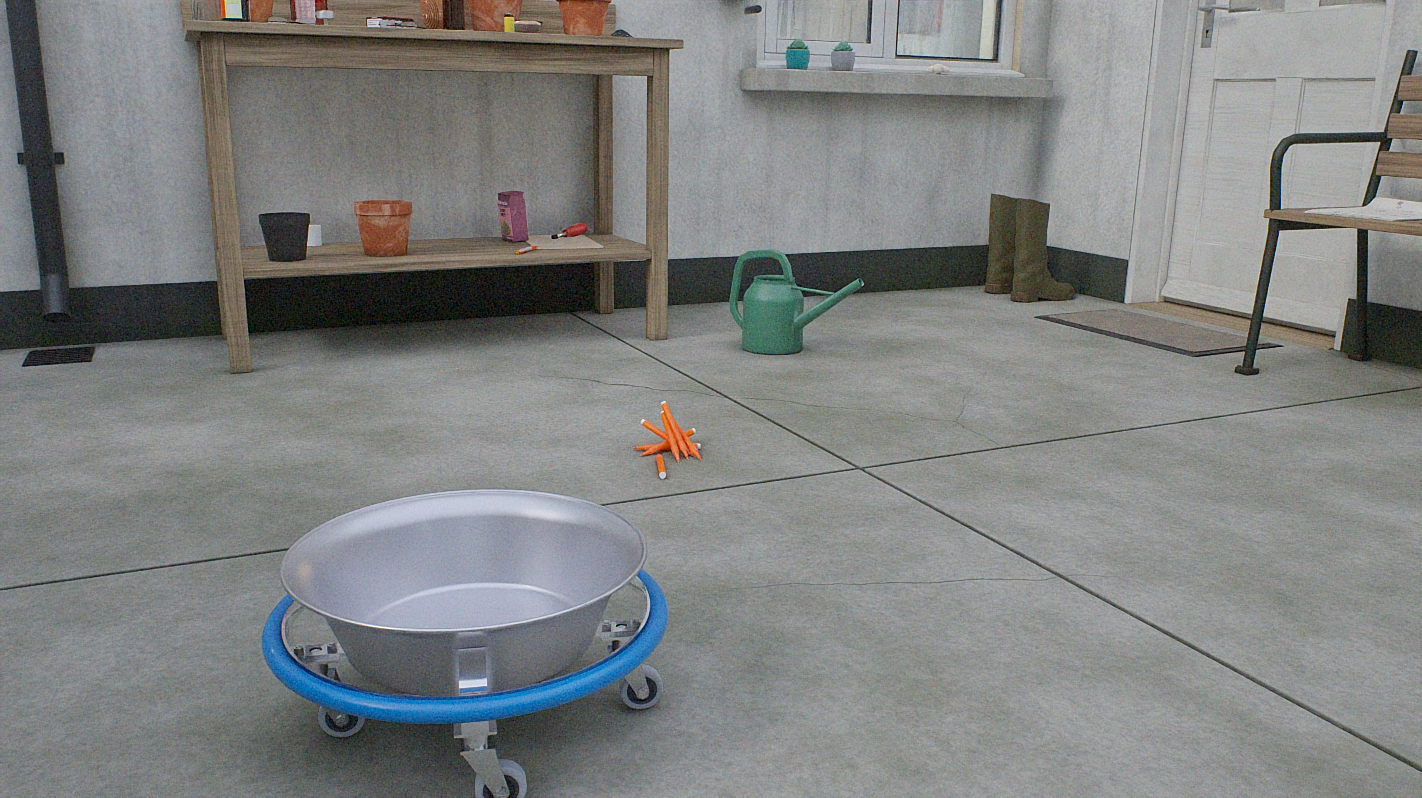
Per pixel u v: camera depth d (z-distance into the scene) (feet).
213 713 4.101
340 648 3.900
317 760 3.824
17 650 4.531
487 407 8.295
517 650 3.527
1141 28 12.671
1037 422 8.149
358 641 3.532
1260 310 9.649
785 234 13.061
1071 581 5.427
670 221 12.398
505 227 11.047
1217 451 7.520
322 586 3.884
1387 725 4.145
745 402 8.560
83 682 4.295
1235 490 6.742
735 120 12.444
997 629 4.886
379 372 9.302
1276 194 9.398
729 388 8.974
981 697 4.317
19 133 9.574
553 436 7.604
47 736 3.924
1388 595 5.284
